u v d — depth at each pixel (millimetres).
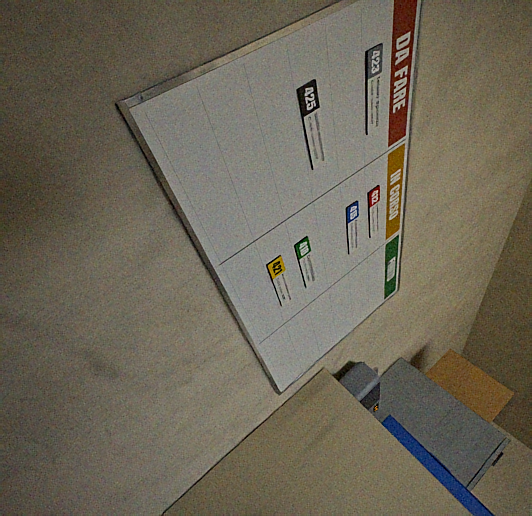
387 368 1551
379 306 1083
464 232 1271
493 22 723
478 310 2141
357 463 860
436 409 1369
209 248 539
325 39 479
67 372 507
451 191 1020
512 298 1870
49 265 415
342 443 904
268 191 555
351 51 517
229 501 880
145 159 422
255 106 463
